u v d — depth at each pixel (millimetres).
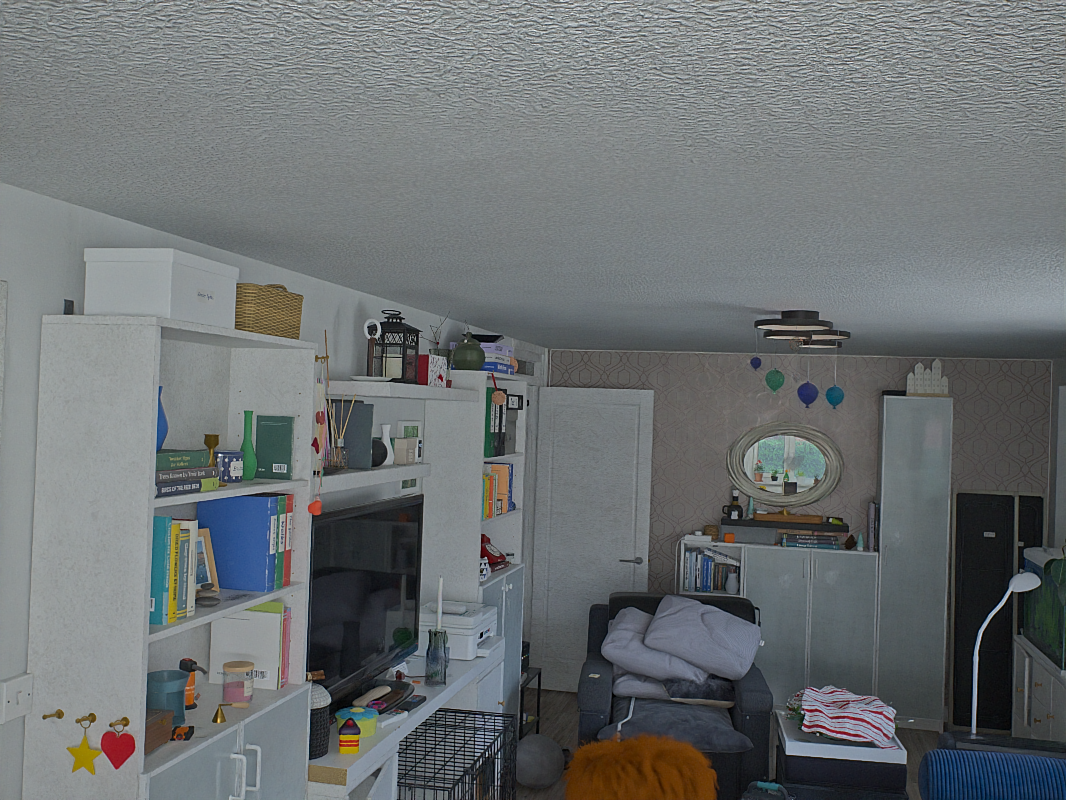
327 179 2020
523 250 2827
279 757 2800
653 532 6995
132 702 2211
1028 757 3834
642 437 6815
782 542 6525
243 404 3024
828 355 6749
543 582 6948
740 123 1536
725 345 6255
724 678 5207
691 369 6959
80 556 2247
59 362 2270
